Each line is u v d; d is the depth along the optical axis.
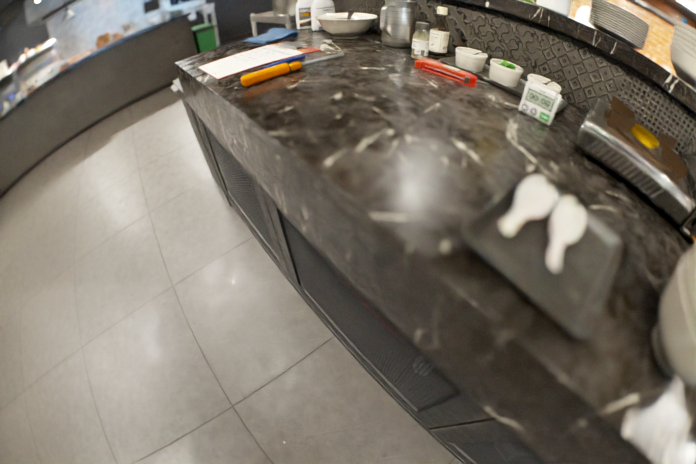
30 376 0.631
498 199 0.274
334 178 0.316
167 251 1.198
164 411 0.728
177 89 0.985
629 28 0.360
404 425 0.758
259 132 0.413
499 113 0.452
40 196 1.554
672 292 0.141
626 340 0.175
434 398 0.513
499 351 0.220
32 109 1.580
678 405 0.112
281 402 0.804
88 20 2.505
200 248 1.215
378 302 0.382
